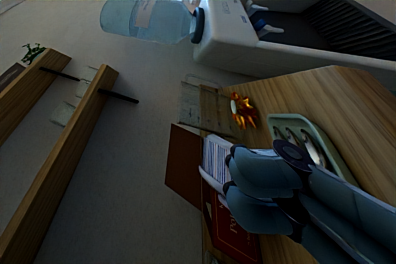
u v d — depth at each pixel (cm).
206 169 23.3
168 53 62.8
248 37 31.0
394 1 34.7
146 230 28.4
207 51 39.7
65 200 32.7
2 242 21.4
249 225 5.8
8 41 82.9
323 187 5.2
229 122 34.8
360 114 12.3
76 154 35.8
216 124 39.2
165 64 58.5
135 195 32.1
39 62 50.3
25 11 110.9
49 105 50.5
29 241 25.2
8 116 43.0
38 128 45.1
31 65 48.5
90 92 38.5
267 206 6.1
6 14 110.5
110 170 35.8
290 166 5.9
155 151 37.6
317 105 15.8
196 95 47.6
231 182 7.0
